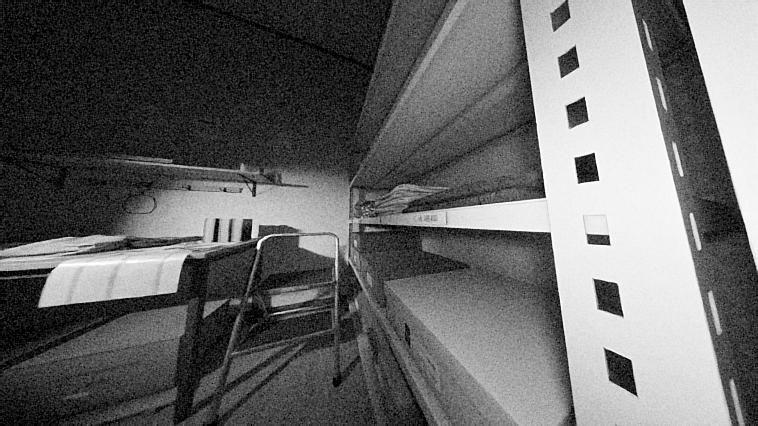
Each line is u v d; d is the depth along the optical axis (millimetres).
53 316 722
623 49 76
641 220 71
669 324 64
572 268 90
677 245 63
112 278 423
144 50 936
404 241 911
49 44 807
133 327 618
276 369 643
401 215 314
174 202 910
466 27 228
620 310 310
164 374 543
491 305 304
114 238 585
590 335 83
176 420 470
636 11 77
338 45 1317
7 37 763
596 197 83
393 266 570
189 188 925
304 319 713
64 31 831
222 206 987
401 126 465
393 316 371
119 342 541
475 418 166
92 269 415
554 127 99
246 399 534
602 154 81
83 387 482
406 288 382
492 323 250
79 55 840
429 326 244
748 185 53
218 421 476
